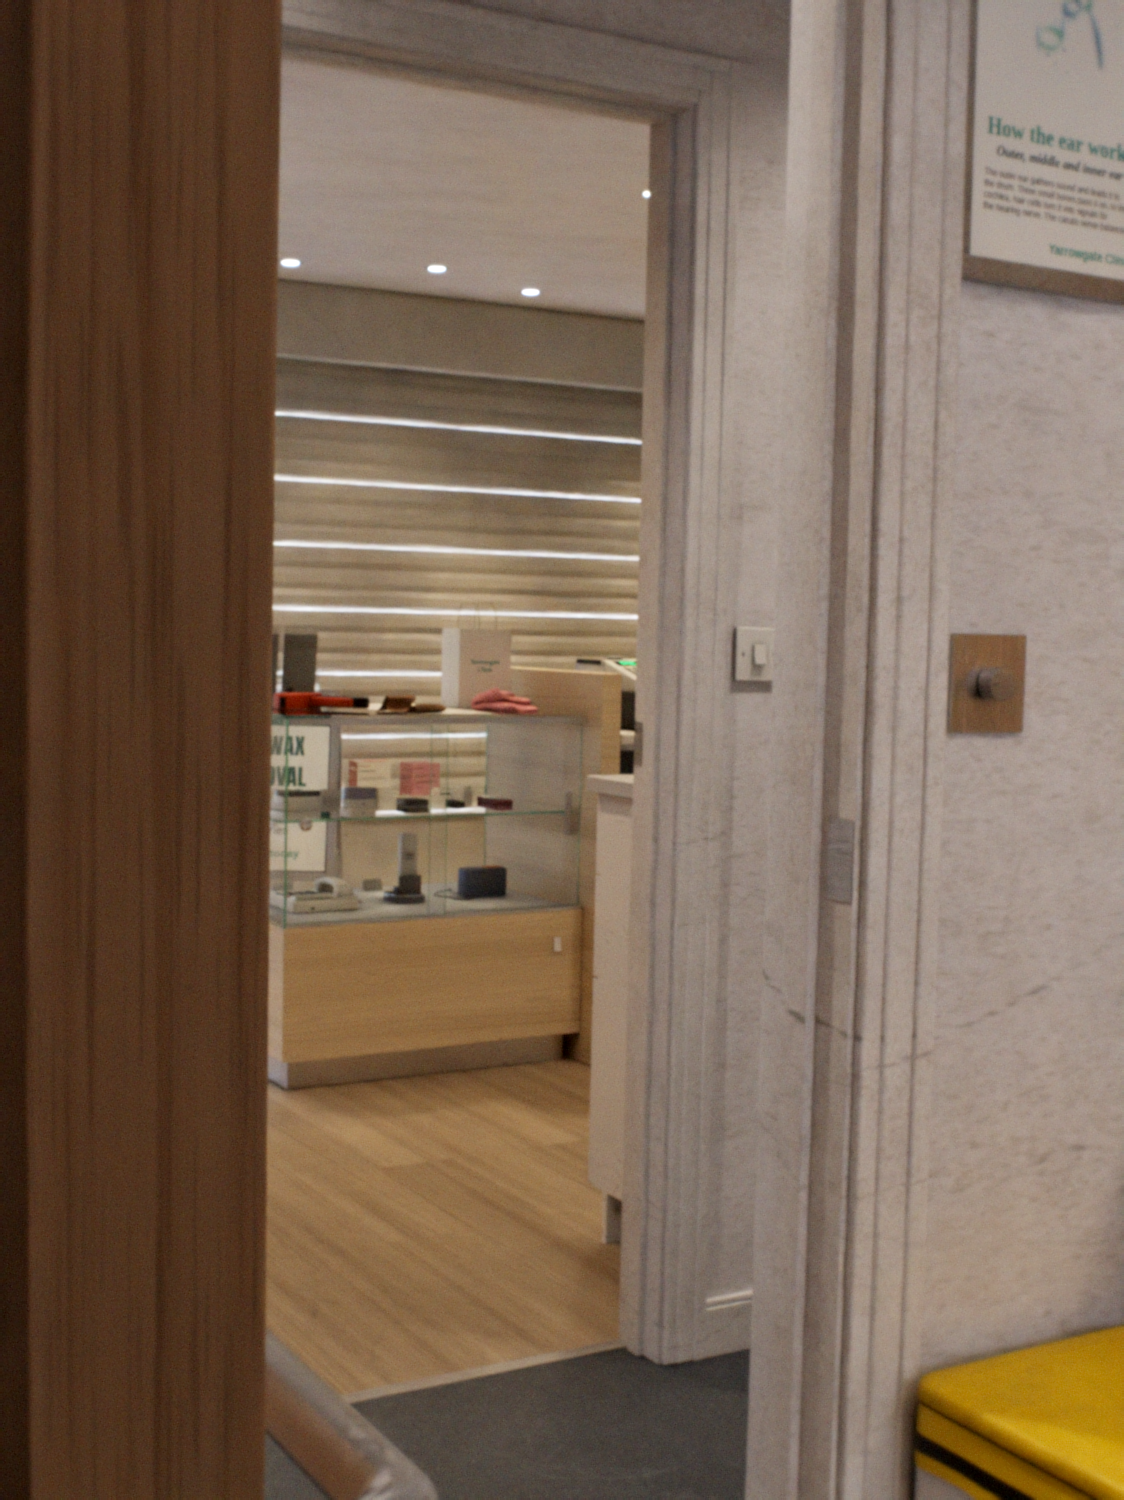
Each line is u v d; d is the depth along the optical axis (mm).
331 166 5277
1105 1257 1740
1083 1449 1439
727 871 2986
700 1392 2883
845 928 1561
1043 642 1640
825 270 1549
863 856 1548
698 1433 2735
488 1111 4520
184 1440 302
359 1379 2902
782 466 1626
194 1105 298
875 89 1507
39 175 275
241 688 297
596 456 8003
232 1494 307
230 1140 302
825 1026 1586
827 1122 1586
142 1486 299
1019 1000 1658
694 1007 2954
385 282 7100
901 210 1510
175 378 288
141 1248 296
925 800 1560
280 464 7283
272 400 297
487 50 2652
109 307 282
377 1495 390
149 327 285
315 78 4408
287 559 7308
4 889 296
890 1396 1595
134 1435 297
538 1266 3437
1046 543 1633
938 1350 1641
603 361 7785
